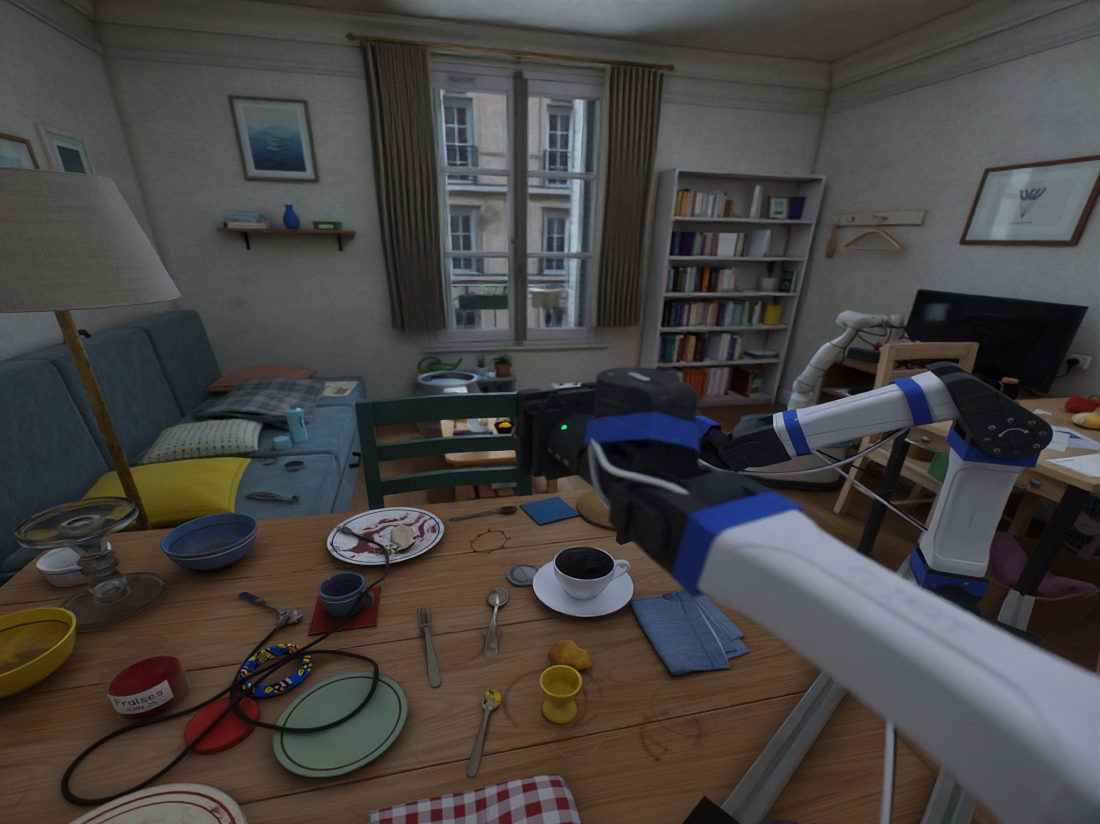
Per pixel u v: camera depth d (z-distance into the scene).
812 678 0.679
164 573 0.864
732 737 0.596
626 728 0.605
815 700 0.617
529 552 0.940
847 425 0.622
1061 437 1.571
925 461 1.993
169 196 2.782
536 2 2.405
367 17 2.565
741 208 3.485
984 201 2.464
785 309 3.735
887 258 3.011
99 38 2.461
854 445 2.979
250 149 2.762
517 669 0.684
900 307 2.956
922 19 2.511
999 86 2.374
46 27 2.106
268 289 3.080
